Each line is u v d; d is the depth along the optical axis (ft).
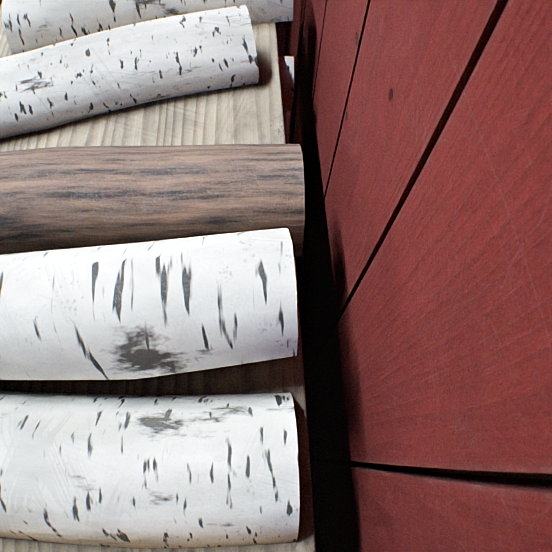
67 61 1.265
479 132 0.512
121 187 1.086
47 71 1.260
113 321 0.850
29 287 0.857
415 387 0.784
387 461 0.967
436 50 0.608
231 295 0.860
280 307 0.875
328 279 1.711
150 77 1.324
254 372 1.105
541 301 0.409
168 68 1.323
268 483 0.869
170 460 0.875
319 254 1.919
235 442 0.890
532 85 0.394
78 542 0.929
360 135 1.101
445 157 0.617
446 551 0.628
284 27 3.007
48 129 1.360
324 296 1.829
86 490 0.850
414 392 0.790
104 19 1.446
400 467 1.081
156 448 0.881
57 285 0.859
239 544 0.950
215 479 0.868
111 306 0.847
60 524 0.864
